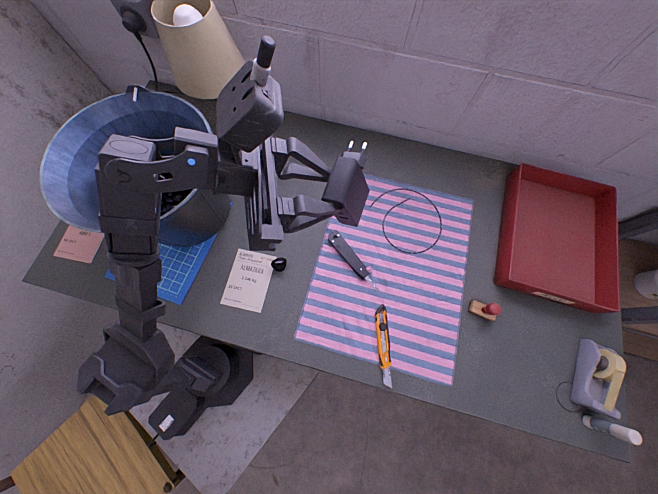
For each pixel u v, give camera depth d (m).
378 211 0.739
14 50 0.729
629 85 0.541
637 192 0.790
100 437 0.832
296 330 0.640
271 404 0.740
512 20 0.495
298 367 0.770
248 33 0.655
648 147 0.652
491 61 0.568
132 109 0.575
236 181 0.253
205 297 0.663
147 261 0.275
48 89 0.824
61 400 1.144
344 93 0.742
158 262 0.290
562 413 0.594
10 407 0.953
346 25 0.578
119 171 0.207
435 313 0.656
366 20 0.559
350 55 0.638
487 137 0.753
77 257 0.689
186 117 0.576
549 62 0.541
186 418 0.681
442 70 0.612
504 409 0.595
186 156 0.217
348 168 0.306
